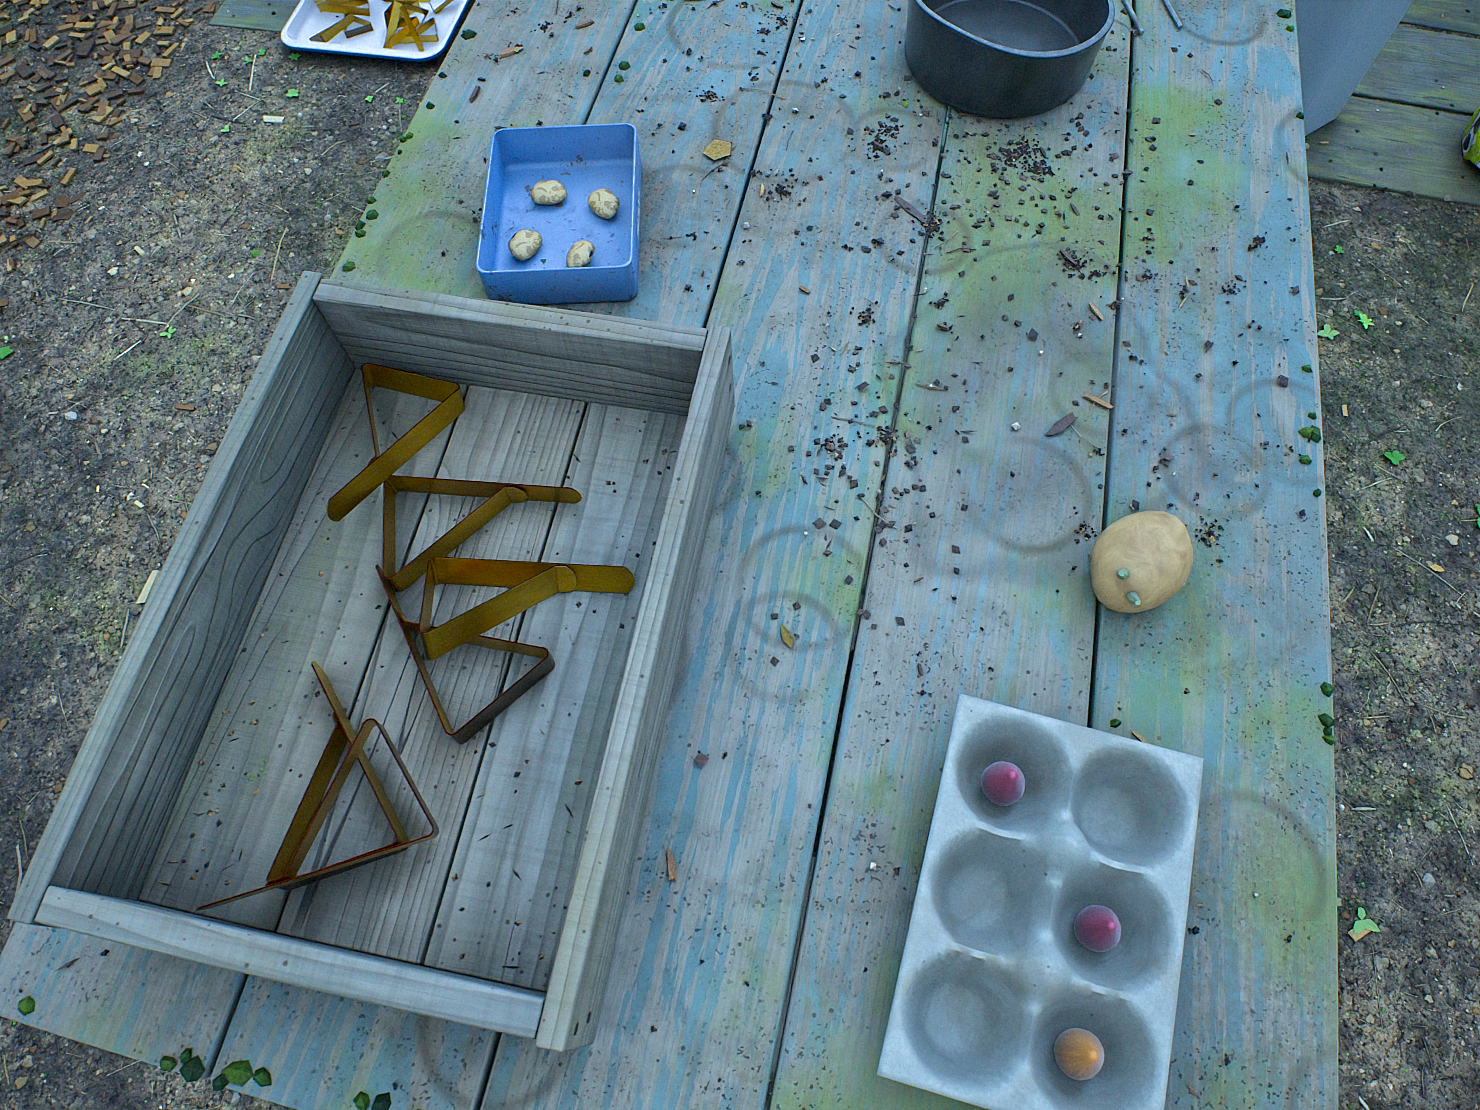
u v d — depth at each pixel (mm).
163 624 386
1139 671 447
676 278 551
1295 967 392
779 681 449
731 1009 390
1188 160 584
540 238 556
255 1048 386
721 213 571
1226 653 450
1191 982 390
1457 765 1188
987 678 447
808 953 399
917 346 528
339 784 391
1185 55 625
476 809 406
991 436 503
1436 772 1185
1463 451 1382
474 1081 380
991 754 426
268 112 1728
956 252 556
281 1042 387
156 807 398
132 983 397
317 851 399
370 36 1812
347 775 397
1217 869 409
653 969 397
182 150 1690
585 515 464
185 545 398
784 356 526
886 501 488
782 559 475
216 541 412
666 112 609
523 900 390
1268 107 604
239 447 419
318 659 435
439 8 1834
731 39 637
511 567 441
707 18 647
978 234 561
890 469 496
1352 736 1210
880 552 476
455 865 396
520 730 420
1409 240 1555
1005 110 591
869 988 392
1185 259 551
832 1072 380
